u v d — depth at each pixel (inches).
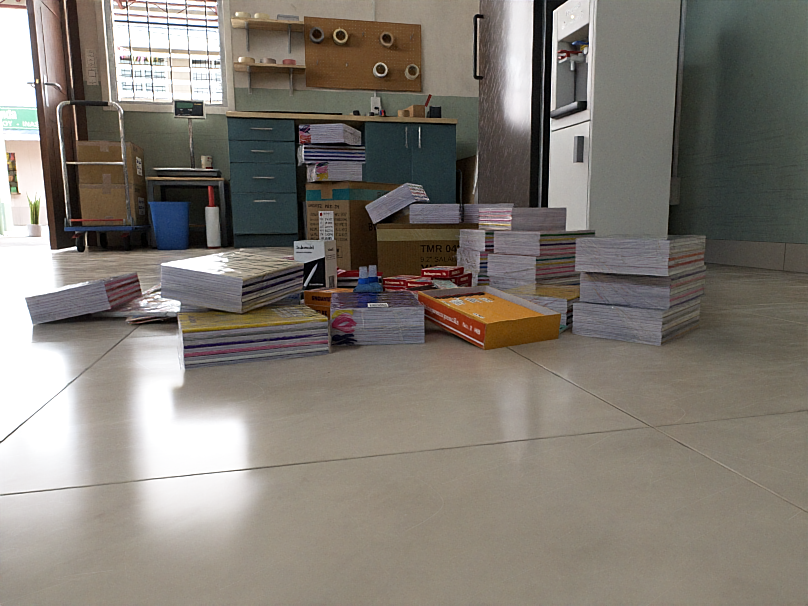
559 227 56.42
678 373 29.53
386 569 13.37
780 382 27.83
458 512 15.91
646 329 36.17
